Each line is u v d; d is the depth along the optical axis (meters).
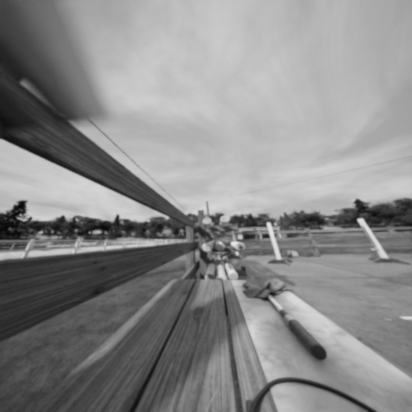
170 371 0.213
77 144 0.304
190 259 1.750
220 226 1.770
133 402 0.175
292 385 0.187
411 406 0.161
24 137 0.217
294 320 0.298
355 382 0.189
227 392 0.182
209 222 1.360
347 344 0.255
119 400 0.176
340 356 0.230
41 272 0.220
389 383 0.186
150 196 0.639
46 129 0.248
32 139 0.226
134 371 0.215
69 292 0.258
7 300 0.183
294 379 0.192
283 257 4.537
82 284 0.284
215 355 0.240
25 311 0.198
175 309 0.405
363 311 1.192
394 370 0.204
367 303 1.329
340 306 1.287
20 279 0.196
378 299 1.405
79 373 0.214
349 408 0.161
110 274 0.359
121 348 0.262
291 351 0.243
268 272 2.629
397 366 0.211
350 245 4.939
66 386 0.196
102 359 0.239
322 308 1.261
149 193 0.631
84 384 0.198
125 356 0.244
